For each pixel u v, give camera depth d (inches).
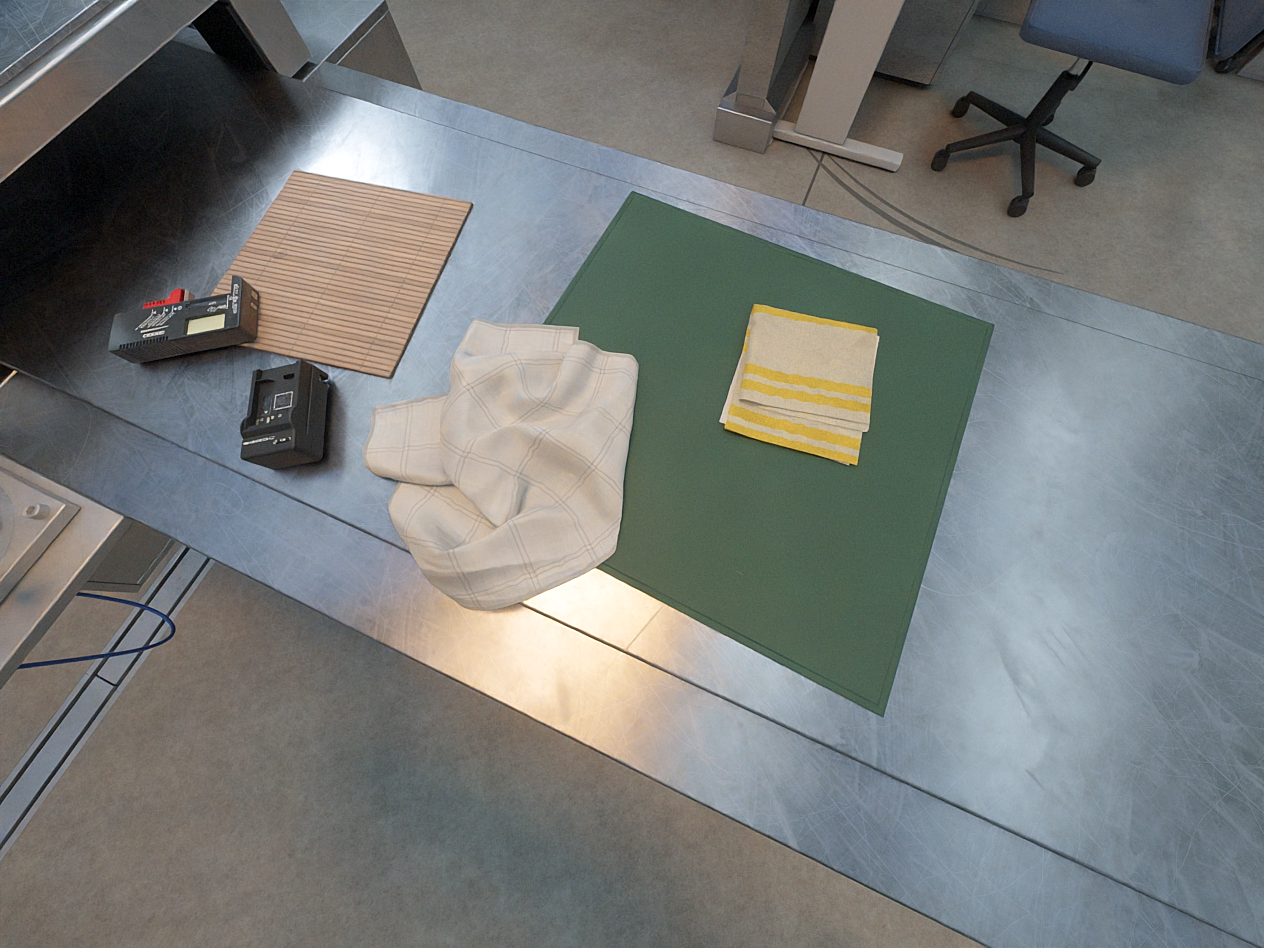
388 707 42.71
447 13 77.74
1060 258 59.68
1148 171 64.71
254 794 40.48
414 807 40.09
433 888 38.20
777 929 37.18
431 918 37.54
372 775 40.91
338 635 44.84
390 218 18.32
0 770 41.21
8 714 42.70
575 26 76.36
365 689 43.23
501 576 13.23
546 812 39.92
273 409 14.52
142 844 39.32
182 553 47.69
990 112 64.29
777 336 15.84
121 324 15.70
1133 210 62.33
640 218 18.27
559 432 13.82
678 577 13.62
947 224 61.70
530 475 14.51
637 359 16.12
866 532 14.04
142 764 41.30
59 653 44.44
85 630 45.13
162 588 46.46
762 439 14.91
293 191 18.83
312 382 15.01
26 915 37.76
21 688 43.43
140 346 15.45
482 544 12.88
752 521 14.17
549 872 38.51
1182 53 45.61
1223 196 63.07
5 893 38.25
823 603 13.35
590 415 14.27
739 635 13.08
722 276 17.30
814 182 64.38
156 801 40.35
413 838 39.35
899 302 16.86
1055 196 63.25
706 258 17.59
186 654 44.34
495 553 13.09
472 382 14.23
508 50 74.39
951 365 15.96
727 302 16.90
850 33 53.49
